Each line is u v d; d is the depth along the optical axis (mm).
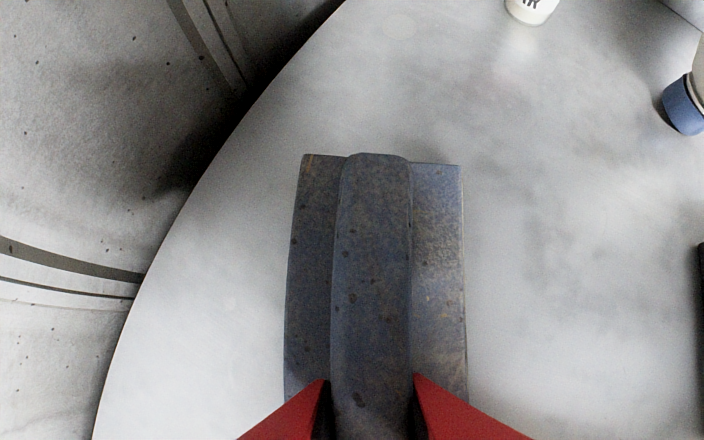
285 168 126
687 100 185
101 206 79
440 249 118
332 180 115
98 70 64
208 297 98
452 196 127
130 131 87
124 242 96
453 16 185
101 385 78
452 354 105
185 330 89
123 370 71
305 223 106
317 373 89
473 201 147
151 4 75
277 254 113
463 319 112
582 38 211
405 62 163
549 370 128
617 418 127
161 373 79
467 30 183
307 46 150
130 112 84
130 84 80
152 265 92
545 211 156
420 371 100
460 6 189
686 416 135
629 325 146
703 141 213
